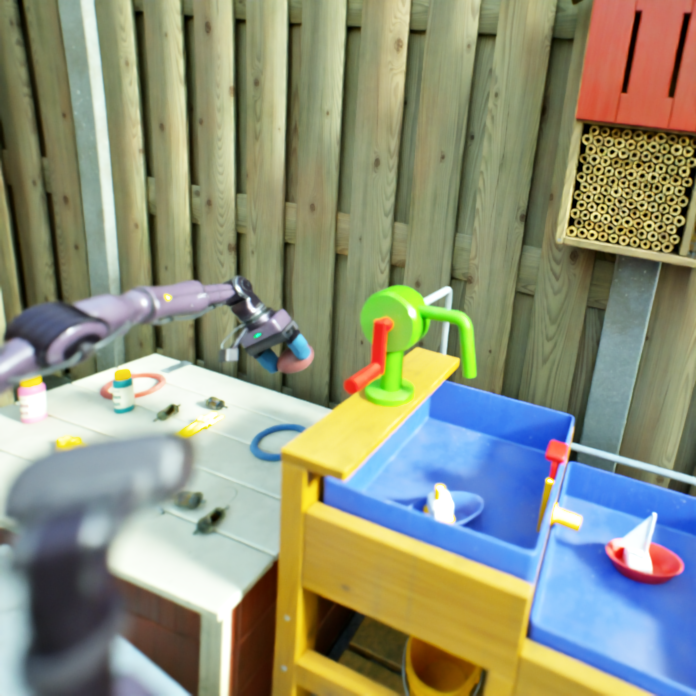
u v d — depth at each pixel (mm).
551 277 1076
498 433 972
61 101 1430
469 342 740
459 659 946
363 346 1272
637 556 786
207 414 1113
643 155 849
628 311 1012
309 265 1274
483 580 570
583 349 1119
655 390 1054
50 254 1594
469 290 1144
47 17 1378
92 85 1350
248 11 1179
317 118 1179
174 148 1338
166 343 1505
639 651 659
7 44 1445
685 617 720
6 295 1691
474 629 588
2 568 186
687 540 875
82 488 219
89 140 1394
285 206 1281
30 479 214
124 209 1444
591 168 863
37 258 1606
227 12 1198
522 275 1113
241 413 1165
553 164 1057
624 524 894
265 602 812
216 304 813
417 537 620
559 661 571
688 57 759
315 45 1142
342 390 1324
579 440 1169
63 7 1320
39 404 1040
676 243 926
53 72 1415
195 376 1305
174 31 1259
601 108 814
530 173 1044
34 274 1627
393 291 752
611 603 724
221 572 746
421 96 1086
